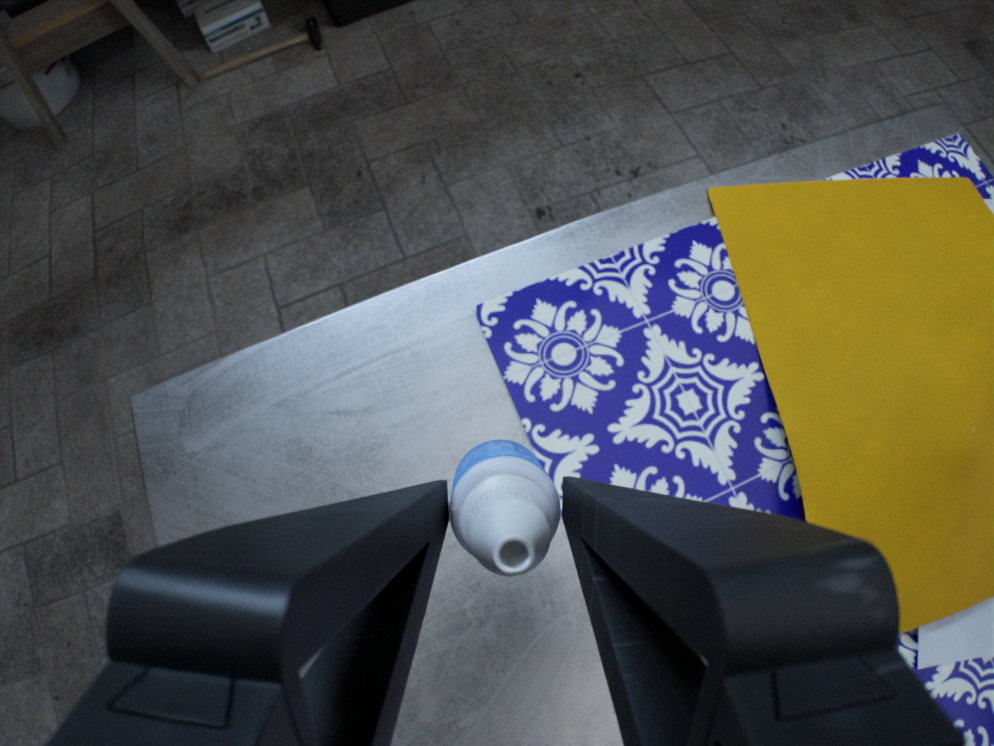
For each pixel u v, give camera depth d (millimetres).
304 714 53
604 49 1234
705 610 53
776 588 50
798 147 361
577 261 339
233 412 320
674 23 1261
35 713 794
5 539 908
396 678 86
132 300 1070
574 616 272
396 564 87
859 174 350
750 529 66
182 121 1236
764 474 287
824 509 261
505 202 1095
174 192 1159
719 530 67
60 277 1105
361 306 338
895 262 313
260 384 325
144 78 1309
